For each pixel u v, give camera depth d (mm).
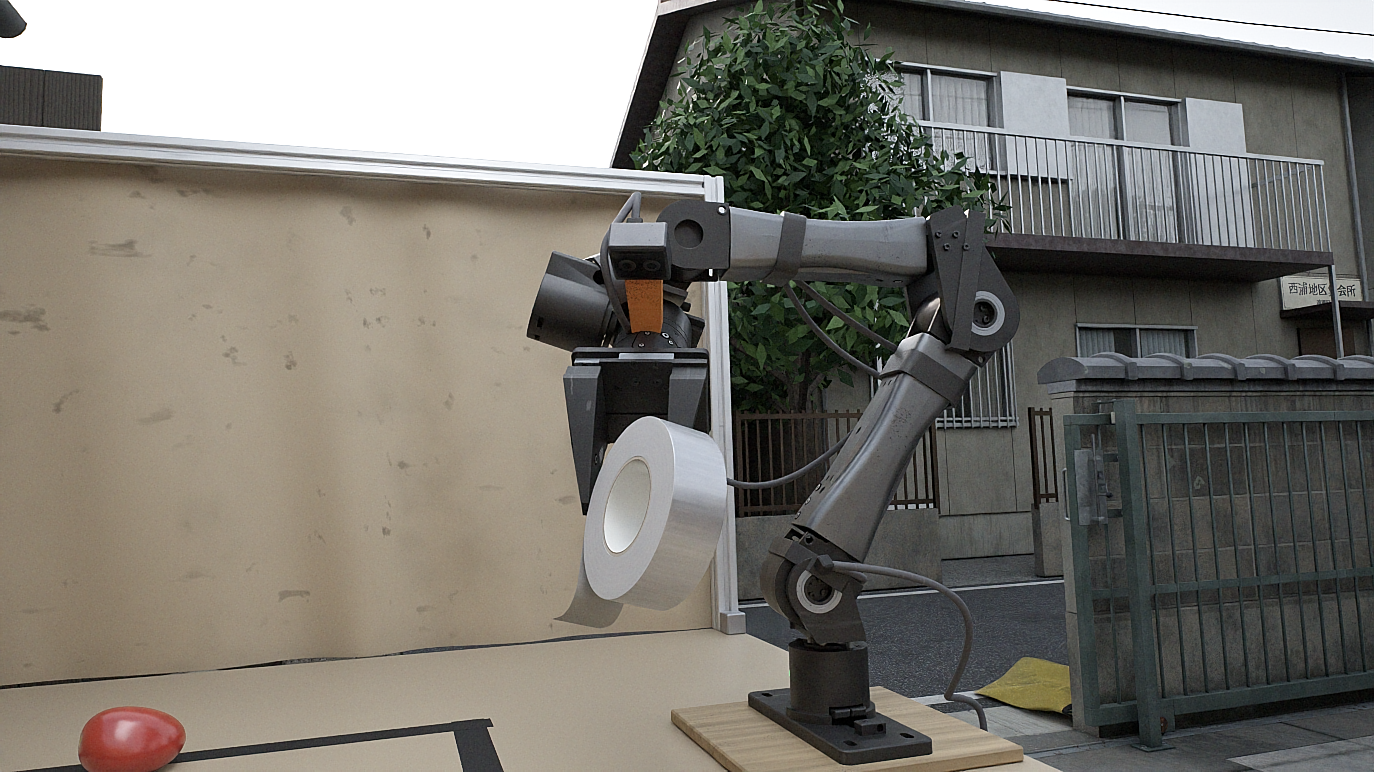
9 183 1104
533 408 1271
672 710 812
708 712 800
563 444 1284
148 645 1088
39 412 1091
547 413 1281
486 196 1277
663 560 523
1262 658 3561
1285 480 3709
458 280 1246
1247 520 3626
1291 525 3693
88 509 1089
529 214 1298
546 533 1258
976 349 757
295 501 1168
